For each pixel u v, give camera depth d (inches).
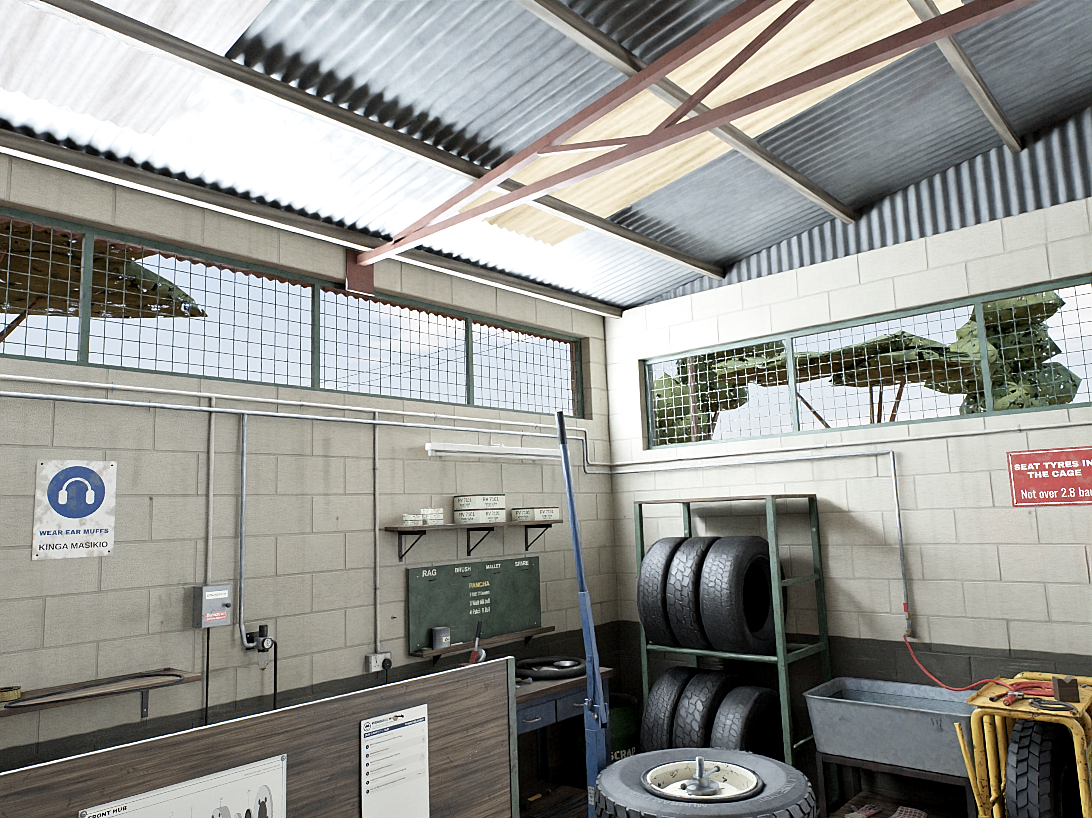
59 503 125.80
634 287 225.63
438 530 184.27
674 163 162.33
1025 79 152.31
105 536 130.29
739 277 217.96
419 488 181.46
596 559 227.34
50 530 124.41
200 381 145.69
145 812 61.25
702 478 216.74
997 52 142.23
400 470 177.96
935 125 164.83
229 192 147.73
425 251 183.98
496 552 197.51
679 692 187.36
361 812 75.53
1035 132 172.75
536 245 189.75
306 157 141.06
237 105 123.85
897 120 159.43
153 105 121.55
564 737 208.23
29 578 121.65
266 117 128.30
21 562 121.11
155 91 119.03
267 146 135.20
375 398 175.13
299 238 165.28
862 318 193.84
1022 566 164.66
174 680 124.68
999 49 141.76
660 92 132.69
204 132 129.51
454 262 188.88
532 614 202.50
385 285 181.04
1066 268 163.68
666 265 214.60
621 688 229.10
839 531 190.60
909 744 155.28
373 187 153.58
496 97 132.31
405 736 80.08
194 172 139.19
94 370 132.18
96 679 127.05
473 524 178.89
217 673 141.64
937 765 151.98
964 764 148.86
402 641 172.83
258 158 138.60
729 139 150.53
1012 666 164.46
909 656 177.90
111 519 131.28
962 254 177.18
